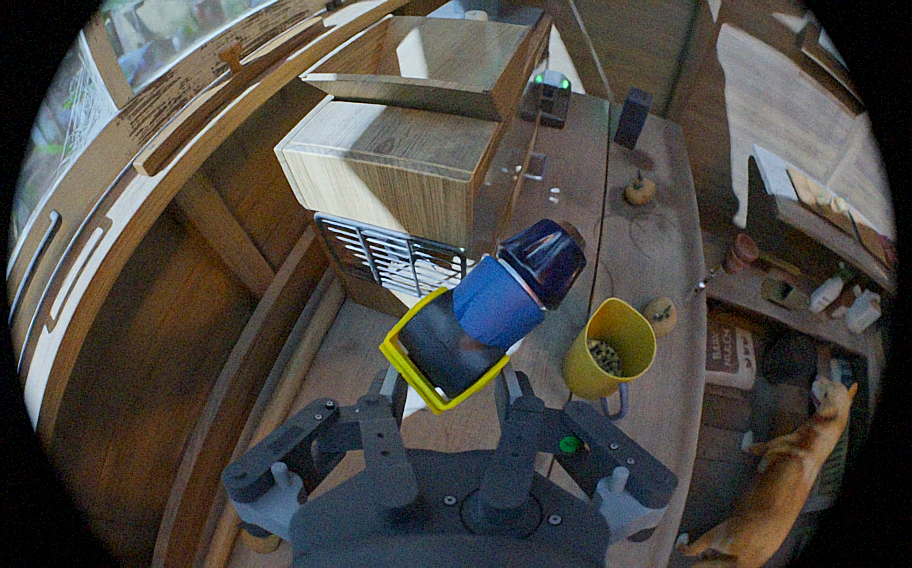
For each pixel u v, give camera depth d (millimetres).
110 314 243
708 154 805
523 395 145
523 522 72
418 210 266
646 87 742
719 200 905
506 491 75
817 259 827
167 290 321
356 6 390
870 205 519
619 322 388
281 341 445
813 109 493
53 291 153
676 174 619
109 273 175
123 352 264
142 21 167
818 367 1005
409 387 424
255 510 74
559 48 754
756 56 504
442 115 267
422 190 246
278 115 419
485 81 311
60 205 154
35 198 127
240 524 284
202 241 334
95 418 218
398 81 226
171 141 214
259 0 290
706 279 412
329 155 247
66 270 164
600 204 572
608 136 691
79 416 194
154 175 209
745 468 960
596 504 87
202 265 370
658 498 74
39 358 121
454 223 264
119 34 150
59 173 149
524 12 399
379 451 93
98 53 135
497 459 91
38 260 124
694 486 970
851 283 776
